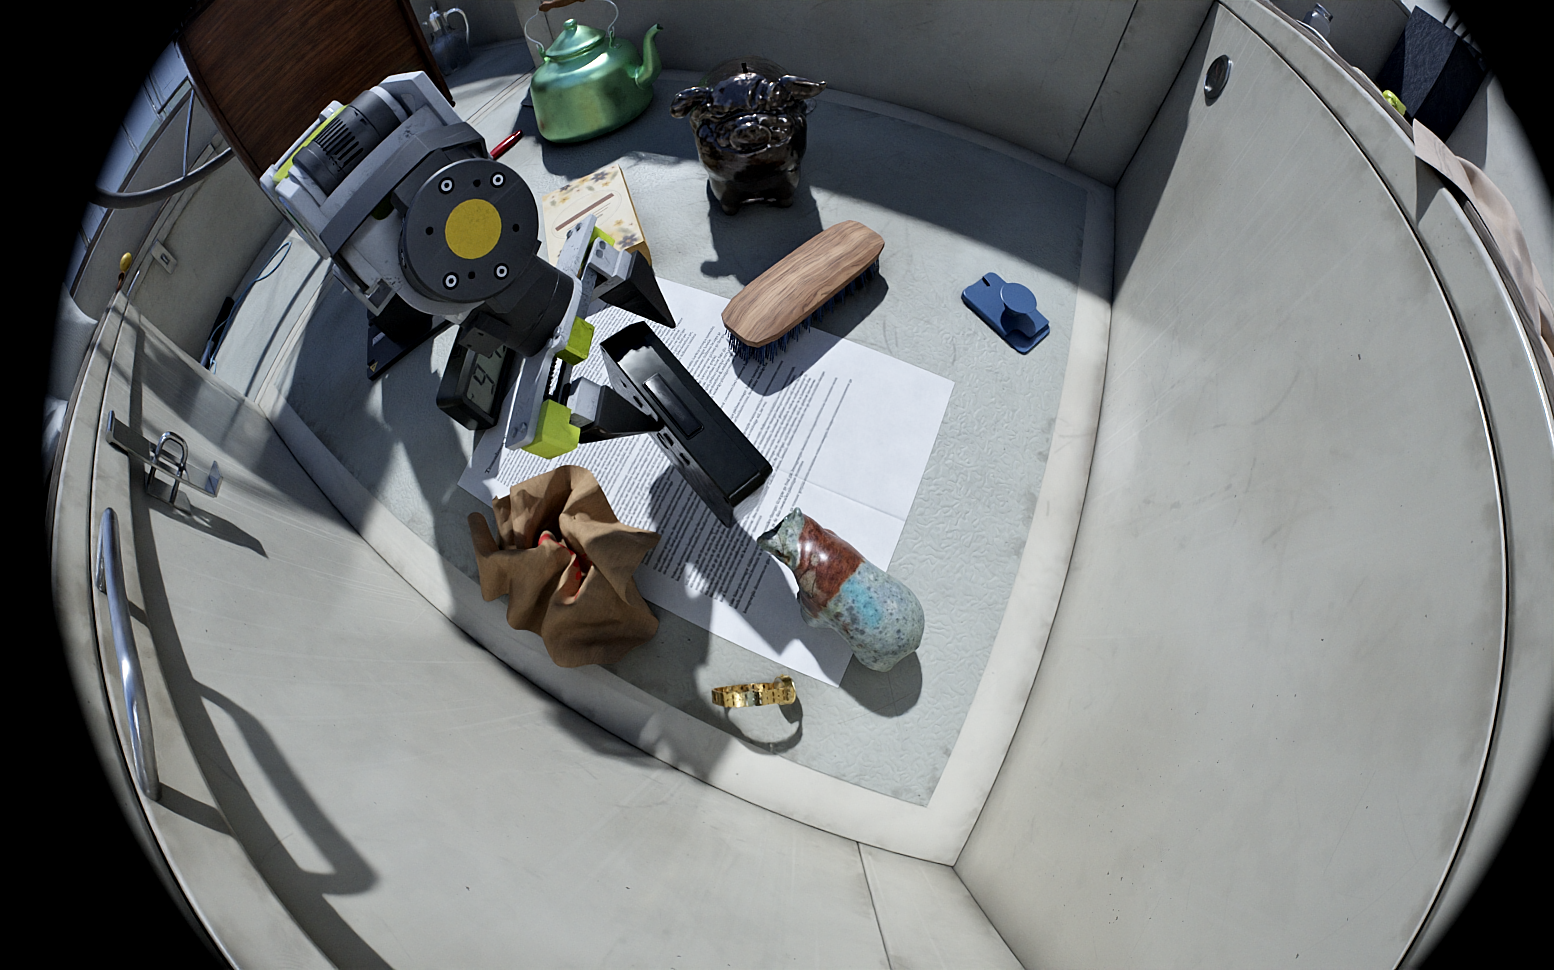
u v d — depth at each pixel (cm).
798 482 42.2
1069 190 57.9
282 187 9.0
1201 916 9.2
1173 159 38.6
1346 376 13.4
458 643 33.1
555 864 14.6
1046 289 50.8
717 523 40.8
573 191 49.5
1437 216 5.7
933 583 39.7
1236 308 24.6
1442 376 6.9
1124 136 50.7
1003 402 45.5
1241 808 11.3
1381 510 10.0
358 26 25.2
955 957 16.8
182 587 7.6
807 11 51.7
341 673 16.3
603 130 57.3
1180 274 34.3
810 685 36.8
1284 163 18.4
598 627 36.7
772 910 18.4
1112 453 40.0
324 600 21.2
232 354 47.6
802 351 46.5
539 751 24.7
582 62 48.0
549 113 52.3
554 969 8.2
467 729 21.5
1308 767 9.1
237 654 9.3
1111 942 12.4
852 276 45.3
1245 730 13.6
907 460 43.2
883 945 17.4
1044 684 35.2
